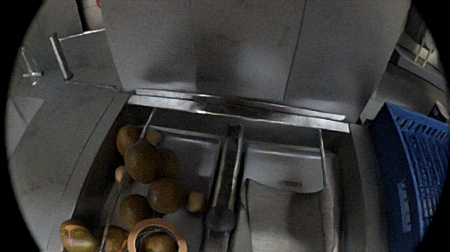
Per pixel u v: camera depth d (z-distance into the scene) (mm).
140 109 527
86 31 494
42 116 449
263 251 359
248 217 413
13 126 585
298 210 378
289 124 453
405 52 359
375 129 414
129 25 353
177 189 369
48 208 278
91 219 351
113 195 424
